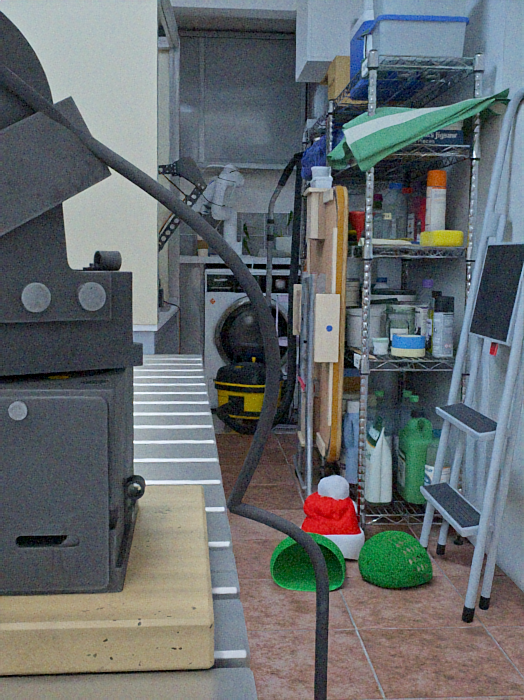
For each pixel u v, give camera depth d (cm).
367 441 280.2
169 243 338.7
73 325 28.1
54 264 26.7
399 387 344.2
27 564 25.9
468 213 254.5
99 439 25.6
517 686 177.7
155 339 250.0
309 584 231.4
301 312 331.1
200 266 486.7
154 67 235.7
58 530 25.8
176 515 34.4
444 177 272.8
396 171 329.8
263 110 503.0
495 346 222.9
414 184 297.3
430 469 265.8
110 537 26.2
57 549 25.9
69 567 26.0
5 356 26.9
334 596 223.8
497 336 215.7
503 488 209.1
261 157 506.1
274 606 216.8
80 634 24.2
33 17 233.0
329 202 289.8
